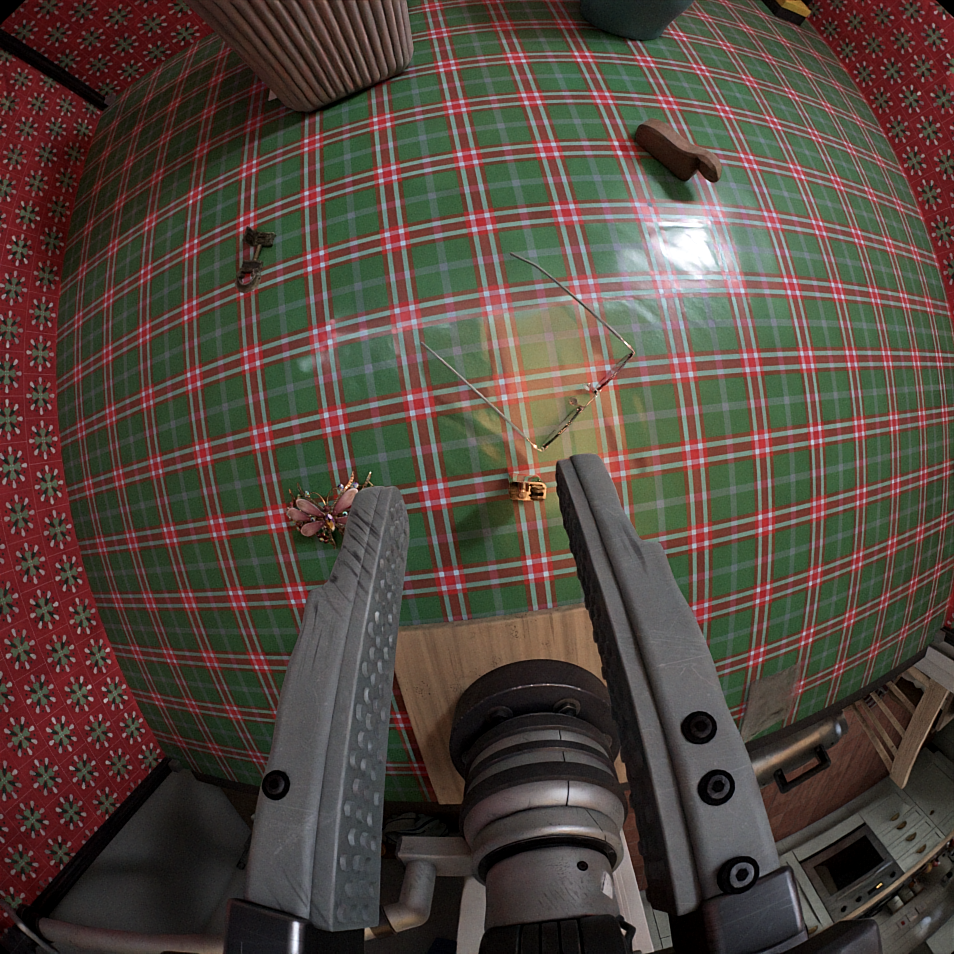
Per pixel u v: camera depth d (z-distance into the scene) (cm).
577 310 35.9
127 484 40.4
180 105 32.4
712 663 5.2
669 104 31.3
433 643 39.2
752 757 114.3
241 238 35.8
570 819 21.6
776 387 35.7
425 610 40.4
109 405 39.2
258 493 39.6
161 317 37.4
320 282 36.4
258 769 45.7
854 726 138.1
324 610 7.3
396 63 29.2
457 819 93.5
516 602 39.9
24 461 33.1
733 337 35.3
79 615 39.8
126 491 40.6
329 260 36.0
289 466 39.0
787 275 33.8
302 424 38.4
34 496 34.7
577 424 37.3
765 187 32.2
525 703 34.8
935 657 44.2
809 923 77.2
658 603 6.3
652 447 37.3
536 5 29.0
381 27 22.4
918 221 29.4
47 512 37.0
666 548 38.5
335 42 22.4
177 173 34.5
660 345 35.9
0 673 22.2
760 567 38.4
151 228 35.7
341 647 6.6
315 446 38.7
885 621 38.6
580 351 36.4
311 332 37.1
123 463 40.1
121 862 46.4
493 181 34.3
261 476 39.3
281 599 41.1
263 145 34.0
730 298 34.7
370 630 7.1
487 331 36.5
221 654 42.8
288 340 37.3
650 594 6.4
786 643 39.5
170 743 46.7
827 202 31.5
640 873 155.8
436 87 32.4
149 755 44.0
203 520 40.4
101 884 35.1
